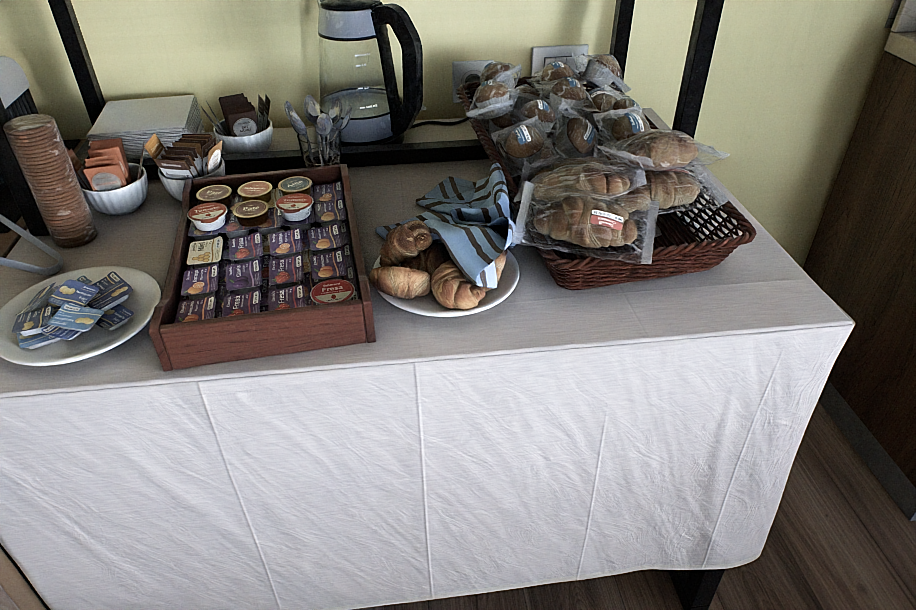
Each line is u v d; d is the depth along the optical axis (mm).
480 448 904
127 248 997
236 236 965
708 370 863
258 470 878
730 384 885
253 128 1186
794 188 1630
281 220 975
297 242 927
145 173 1072
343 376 795
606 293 896
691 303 877
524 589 1359
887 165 1431
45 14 1212
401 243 875
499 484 957
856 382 1583
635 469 973
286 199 980
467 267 824
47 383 770
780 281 914
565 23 1328
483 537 1033
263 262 918
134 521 913
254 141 1196
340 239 932
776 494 1043
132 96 1317
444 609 1328
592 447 931
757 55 1415
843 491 1540
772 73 1443
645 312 863
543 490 978
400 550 1027
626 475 979
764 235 1008
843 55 1437
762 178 1602
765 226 1690
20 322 804
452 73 1358
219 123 1187
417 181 1159
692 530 1083
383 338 827
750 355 855
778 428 945
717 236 936
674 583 1356
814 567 1391
